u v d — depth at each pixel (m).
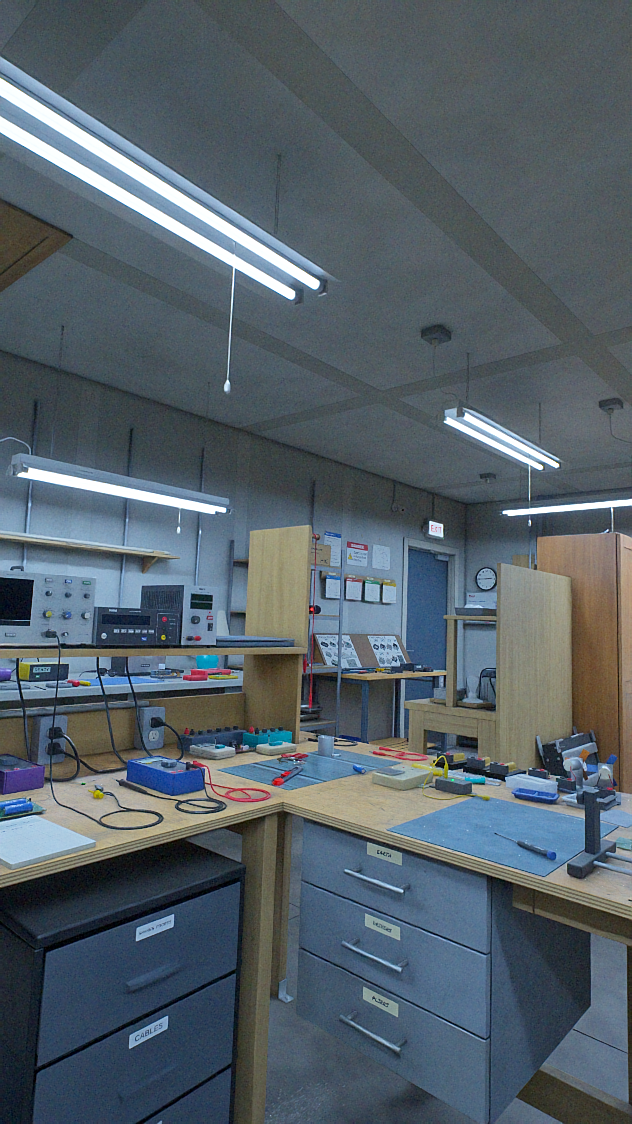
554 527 6.473
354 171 1.964
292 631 2.052
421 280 2.568
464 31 1.489
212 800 1.334
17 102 1.267
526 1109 1.668
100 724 1.766
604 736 3.482
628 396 3.732
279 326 3.017
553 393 3.732
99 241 2.385
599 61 1.554
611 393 3.698
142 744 1.742
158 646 1.718
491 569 6.839
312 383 3.721
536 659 3.237
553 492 6.390
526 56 1.548
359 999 1.204
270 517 4.868
